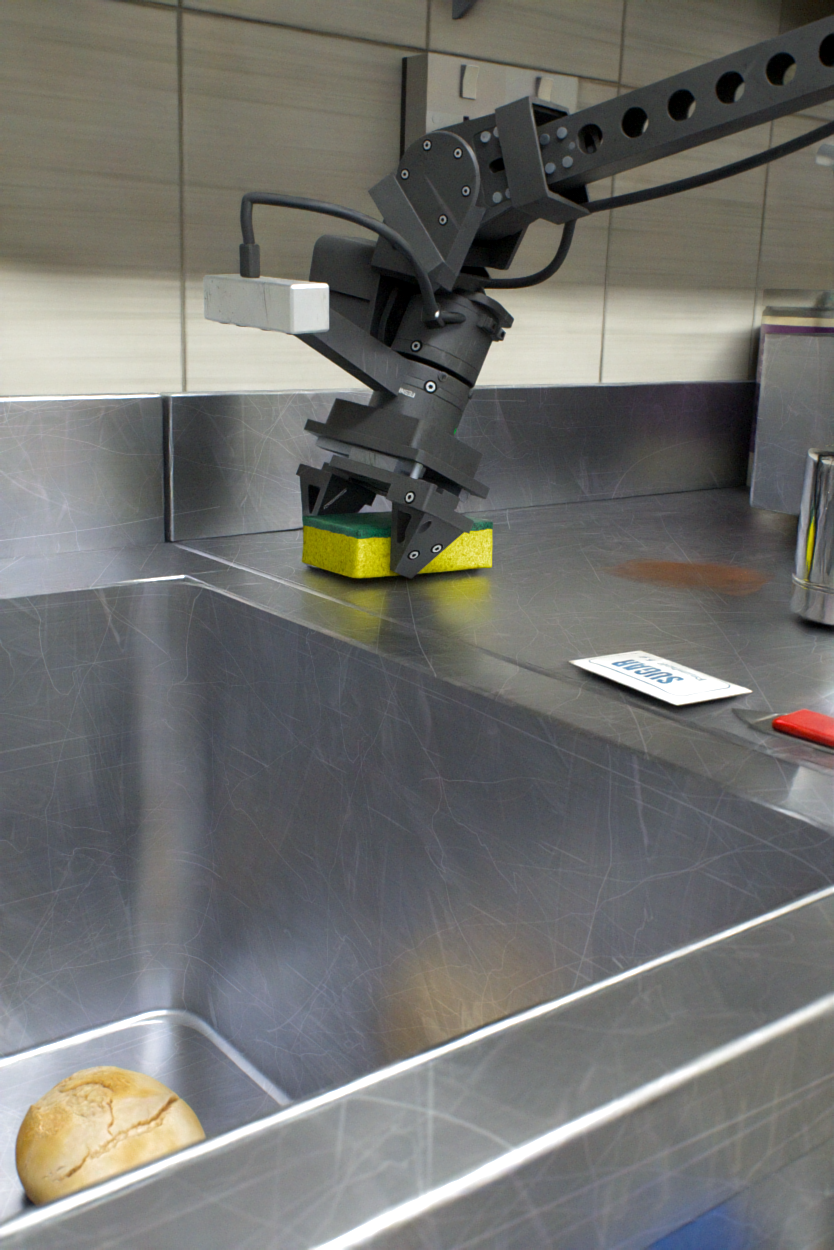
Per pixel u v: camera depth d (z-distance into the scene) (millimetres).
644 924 516
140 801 803
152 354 875
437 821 616
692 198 1156
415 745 624
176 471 888
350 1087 291
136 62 827
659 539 968
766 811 464
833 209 1279
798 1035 325
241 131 879
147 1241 242
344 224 944
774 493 976
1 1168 688
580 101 1054
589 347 1119
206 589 769
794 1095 330
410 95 942
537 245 1059
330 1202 254
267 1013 763
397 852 644
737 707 573
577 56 1042
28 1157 646
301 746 704
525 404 1068
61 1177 629
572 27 1033
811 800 468
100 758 782
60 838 776
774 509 979
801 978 344
